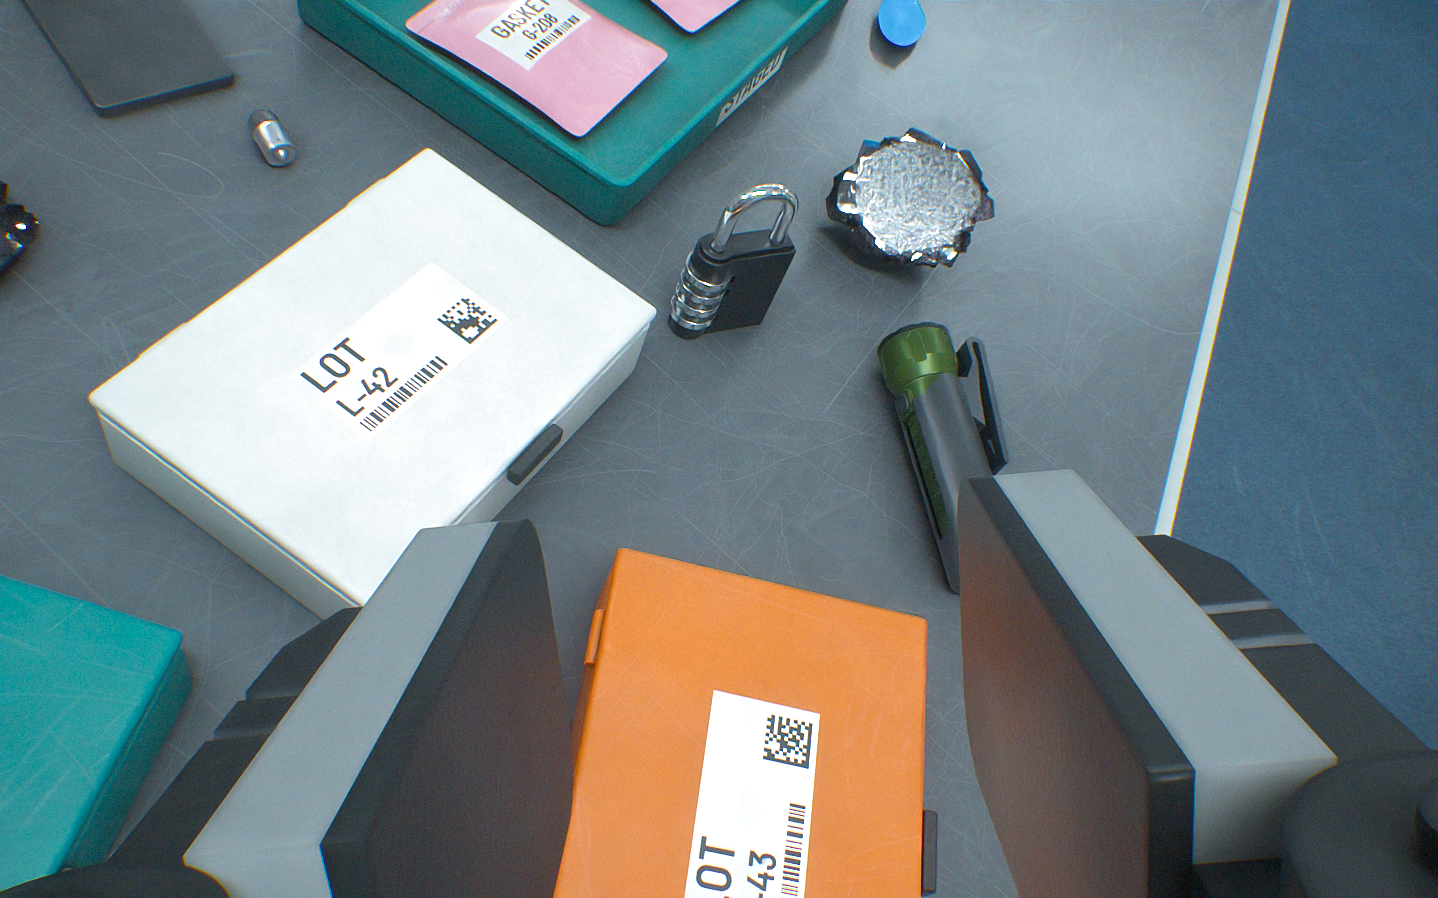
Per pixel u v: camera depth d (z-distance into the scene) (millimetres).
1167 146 818
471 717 57
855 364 634
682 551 545
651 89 691
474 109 615
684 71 707
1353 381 2085
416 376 493
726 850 429
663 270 628
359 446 470
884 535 582
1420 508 1967
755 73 687
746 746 452
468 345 508
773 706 464
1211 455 1889
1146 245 756
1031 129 783
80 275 528
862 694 478
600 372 526
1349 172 2422
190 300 538
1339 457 1974
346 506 455
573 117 648
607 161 651
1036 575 58
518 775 66
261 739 57
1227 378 1993
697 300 578
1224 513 1832
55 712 389
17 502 470
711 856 427
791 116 721
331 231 518
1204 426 1918
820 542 569
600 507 544
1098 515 64
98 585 462
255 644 468
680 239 643
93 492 480
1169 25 899
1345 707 51
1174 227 774
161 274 540
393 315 505
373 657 56
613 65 674
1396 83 2663
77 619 406
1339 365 2096
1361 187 2407
